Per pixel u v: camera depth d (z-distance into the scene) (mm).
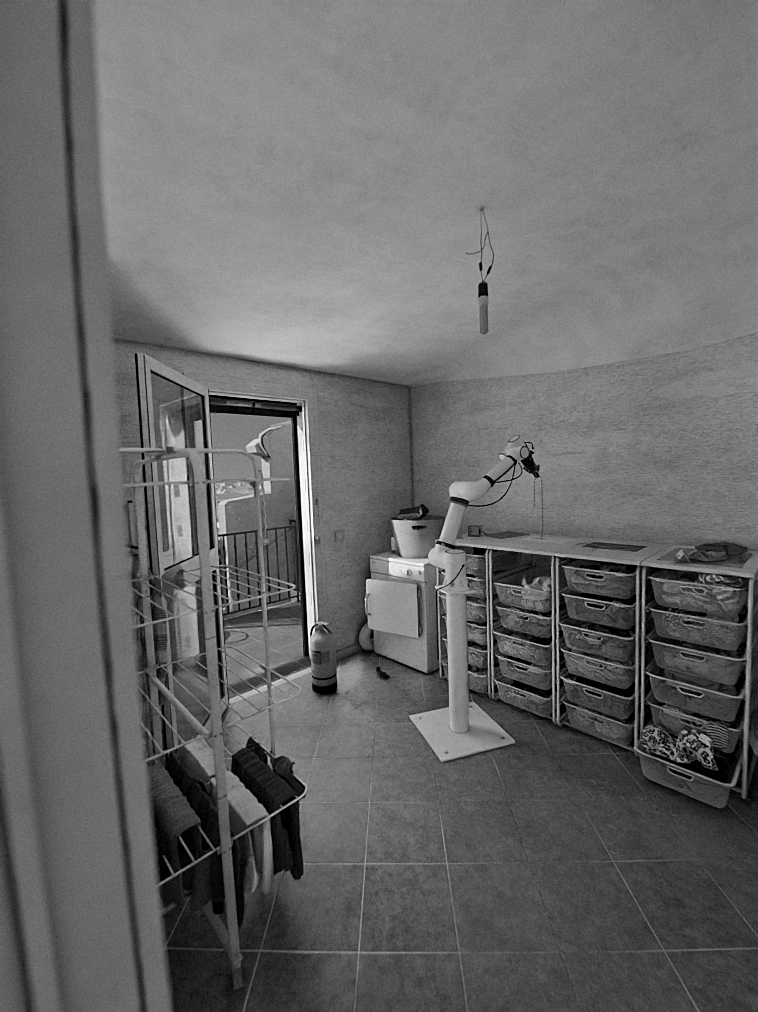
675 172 1590
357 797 1998
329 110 1193
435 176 1487
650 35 1075
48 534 268
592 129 1356
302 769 2208
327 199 1537
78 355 276
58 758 273
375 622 3384
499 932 1371
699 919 1373
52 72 262
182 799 1416
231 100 1129
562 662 2549
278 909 1477
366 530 3726
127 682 300
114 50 972
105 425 288
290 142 1282
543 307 2659
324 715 2709
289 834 1528
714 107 1314
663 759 1947
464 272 2145
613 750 2249
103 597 291
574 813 1845
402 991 1219
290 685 3122
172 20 928
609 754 2219
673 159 1522
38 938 257
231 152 1291
